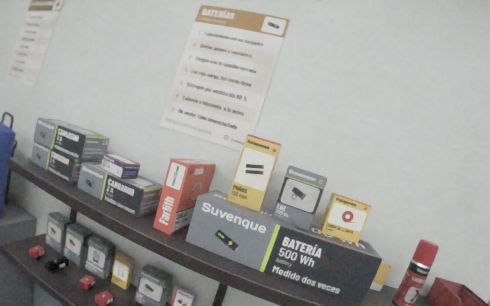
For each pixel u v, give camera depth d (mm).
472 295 525
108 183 647
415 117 650
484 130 603
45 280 653
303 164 718
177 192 593
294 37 716
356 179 688
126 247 843
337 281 527
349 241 582
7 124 991
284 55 723
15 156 976
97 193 656
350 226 584
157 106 808
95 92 863
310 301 485
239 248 571
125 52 834
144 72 818
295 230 548
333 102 698
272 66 728
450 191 630
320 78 703
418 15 635
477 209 611
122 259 780
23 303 920
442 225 635
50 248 816
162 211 603
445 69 625
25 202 964
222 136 761
